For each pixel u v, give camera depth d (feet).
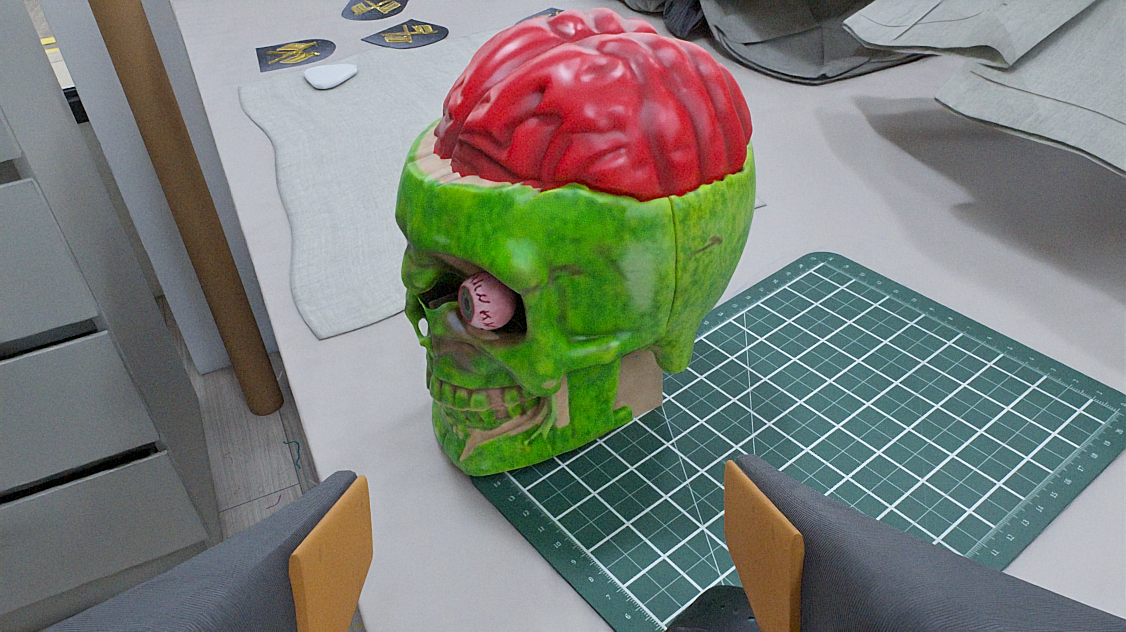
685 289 1.237
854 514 0.270
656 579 1.313
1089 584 1.266
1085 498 1.386
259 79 3.015
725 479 0.360
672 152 1.141
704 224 1.192
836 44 2.744
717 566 1.323
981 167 2.212
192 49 3.297
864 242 1.987
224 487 5.217
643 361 1.515
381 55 3.099
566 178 1.128
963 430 1.505
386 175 2.394
